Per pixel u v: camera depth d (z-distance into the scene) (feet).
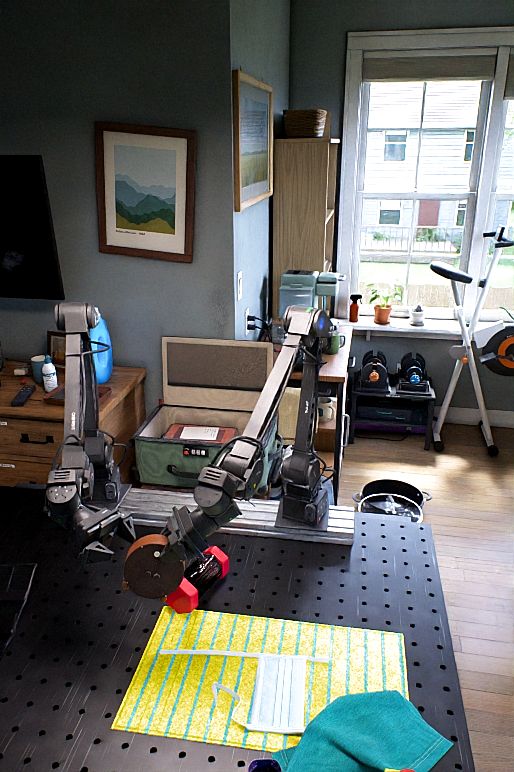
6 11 7.339
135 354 8.765
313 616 4.380
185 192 7.670
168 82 7.296
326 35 11.158
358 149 11.975
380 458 11.996
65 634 4.227
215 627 4.275
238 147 7.487
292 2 11.062
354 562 4.942
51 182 8.037
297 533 5.218
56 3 7.200
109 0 7.080
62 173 7.963
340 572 4.827
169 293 8.312
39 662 4.000
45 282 7.990
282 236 10.421
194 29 7.026
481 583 8.592
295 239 10.399
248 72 8.050
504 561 9.037
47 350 8.616
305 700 3.713
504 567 8.911
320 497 5.175
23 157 7.300
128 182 7.757
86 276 8.450
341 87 11.433
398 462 11.844
